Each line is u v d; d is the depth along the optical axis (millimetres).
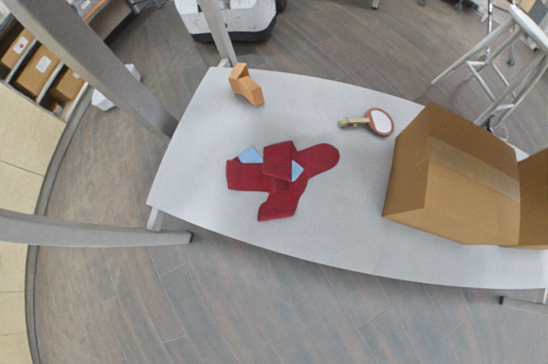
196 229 679
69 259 688
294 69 856
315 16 994
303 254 388
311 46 900
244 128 489
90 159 852
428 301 512
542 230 192
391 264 360
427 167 259
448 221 246
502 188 225
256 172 445
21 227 131
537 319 314
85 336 554
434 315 491
